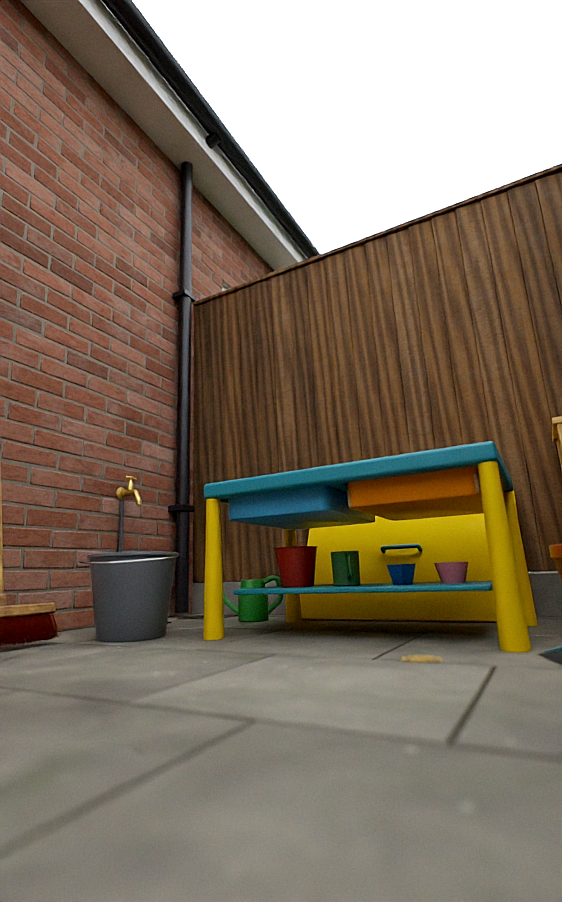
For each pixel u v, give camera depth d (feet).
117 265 7.649
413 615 5.480
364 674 2.740
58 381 6.332
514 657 3.094
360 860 0.967
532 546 5.736
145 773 1.449
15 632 4.311
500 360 6.345
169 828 1.116
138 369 7.705
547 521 5.700
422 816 1.132
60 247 6.709
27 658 3.791
